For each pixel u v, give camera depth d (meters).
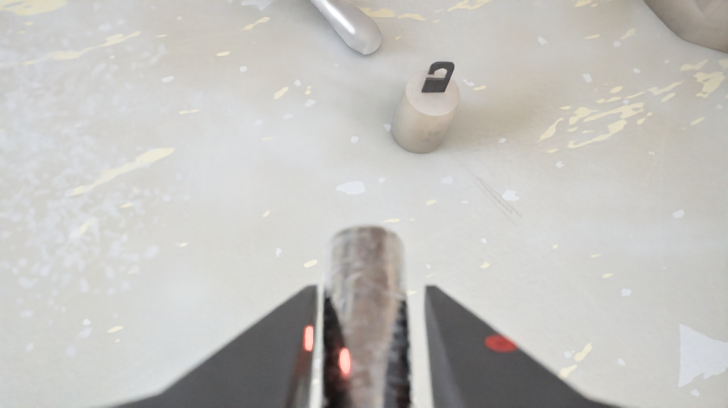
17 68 0.309
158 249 0.275
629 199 0.314
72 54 0.316
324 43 0.338
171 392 0.070
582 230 0.303
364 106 0.322
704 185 0.323
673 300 0.292
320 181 0.299
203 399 0.068
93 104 0.304
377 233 0.109
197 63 0.322
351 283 0.102
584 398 0.068
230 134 0.305
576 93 0.341
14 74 0.307
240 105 0.314
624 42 0.363
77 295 0.262
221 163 0.298
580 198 0.311
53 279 0.264
